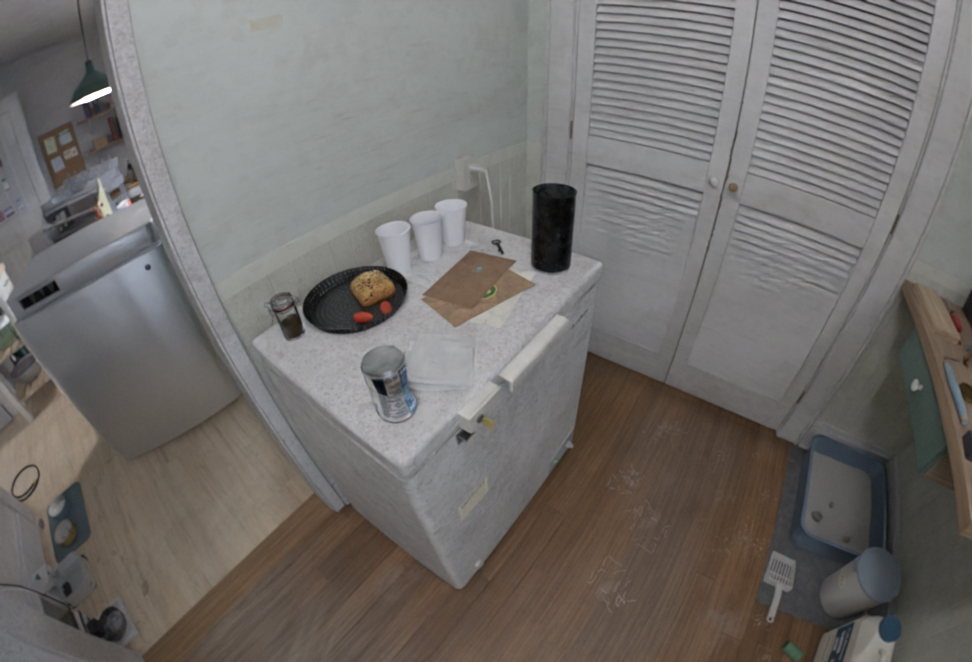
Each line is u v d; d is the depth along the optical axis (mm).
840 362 1226
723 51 952
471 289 911
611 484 1435
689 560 1180
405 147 1035
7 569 572
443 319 835
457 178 1258
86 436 1381
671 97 1129
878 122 797
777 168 1065
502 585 1139
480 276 953
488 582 1146
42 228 1649
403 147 1029
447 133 1146
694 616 1026
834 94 840
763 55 887
